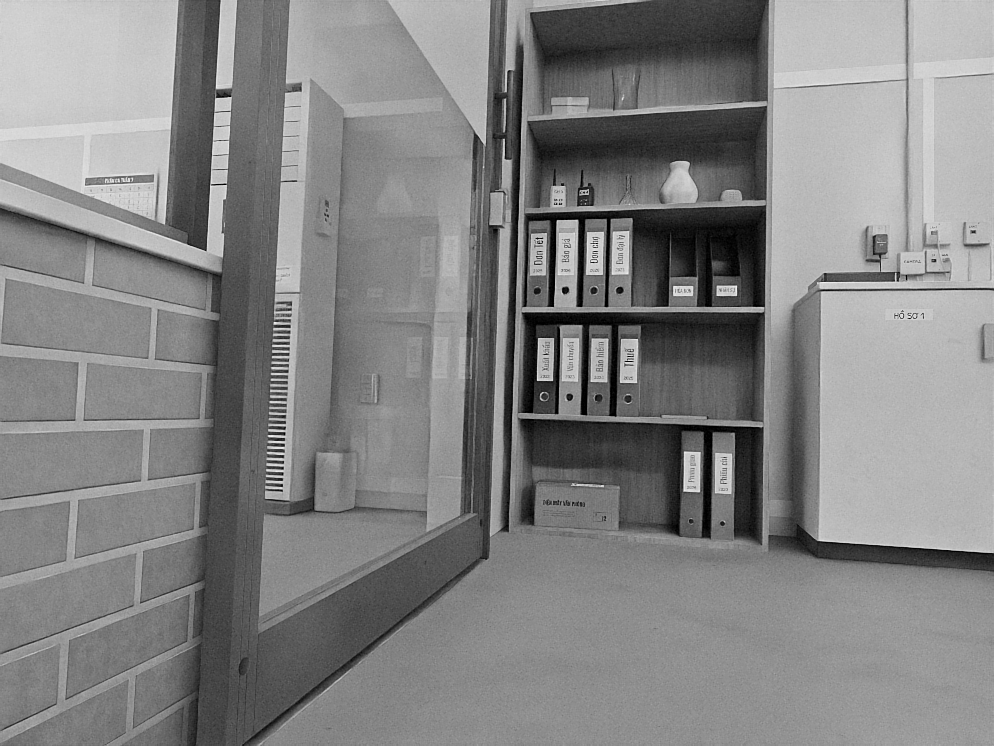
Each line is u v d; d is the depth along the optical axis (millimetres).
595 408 2456
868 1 2630
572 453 2753
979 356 2077
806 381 2372
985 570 2092
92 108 3408
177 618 842
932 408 2097
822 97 2646
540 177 2841
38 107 3483
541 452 2781
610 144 2753
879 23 2616
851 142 2613
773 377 2626
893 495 2106
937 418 2092
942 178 2536
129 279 756
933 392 2099
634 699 1073
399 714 995
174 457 831
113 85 3388
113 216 779
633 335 2442
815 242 2621
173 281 823
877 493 2117
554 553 2136
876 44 2614
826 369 2170
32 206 625
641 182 2756
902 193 2563
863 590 1802
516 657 1237
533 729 962
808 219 2631
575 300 2495
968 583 1918
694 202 2538
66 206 660
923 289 2130
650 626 1441
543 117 2541
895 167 2574
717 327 2658
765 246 2341
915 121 2568
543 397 2568
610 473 2715
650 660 1244
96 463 717
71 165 3416
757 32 2648
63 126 3434
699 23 2599
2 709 619
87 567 708
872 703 1087
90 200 748
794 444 2567
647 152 2758
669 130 2597
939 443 2087
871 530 2114
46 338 656
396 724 963
